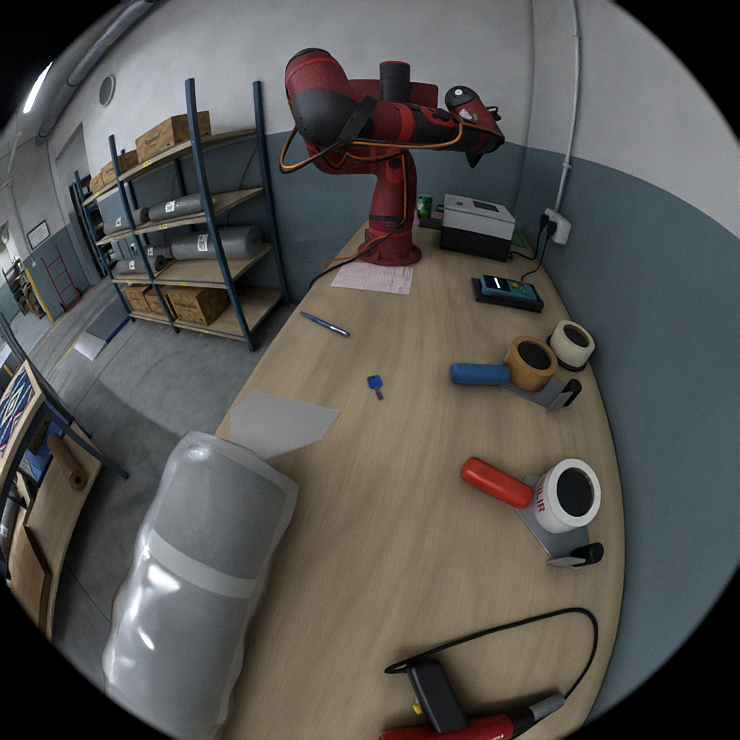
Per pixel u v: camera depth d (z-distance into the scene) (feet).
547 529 0.894
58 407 2.937
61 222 6.415
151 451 3.965
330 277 2.411
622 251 1.253
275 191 4.993
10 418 1.200
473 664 0.504
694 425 0.527
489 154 3.509
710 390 0.453
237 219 5.668
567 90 1.376
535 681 0.331
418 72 2.718
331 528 1.008
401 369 1.647
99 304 8.139
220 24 1.791
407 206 2.223
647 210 0.882
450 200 2.676
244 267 5.077
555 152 2.145
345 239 5.532
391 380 1.588
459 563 0.874
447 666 0.519
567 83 1.306
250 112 3.653
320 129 0.959
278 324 6.562
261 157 4.322
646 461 0.829
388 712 0.350
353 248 2.862
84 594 1.312
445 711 0.284
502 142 1.448
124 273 5.790
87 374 5.226
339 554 0.926
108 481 3.287
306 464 1.223
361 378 1.599
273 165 4.545
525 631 0.571
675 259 0.708
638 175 0.868
